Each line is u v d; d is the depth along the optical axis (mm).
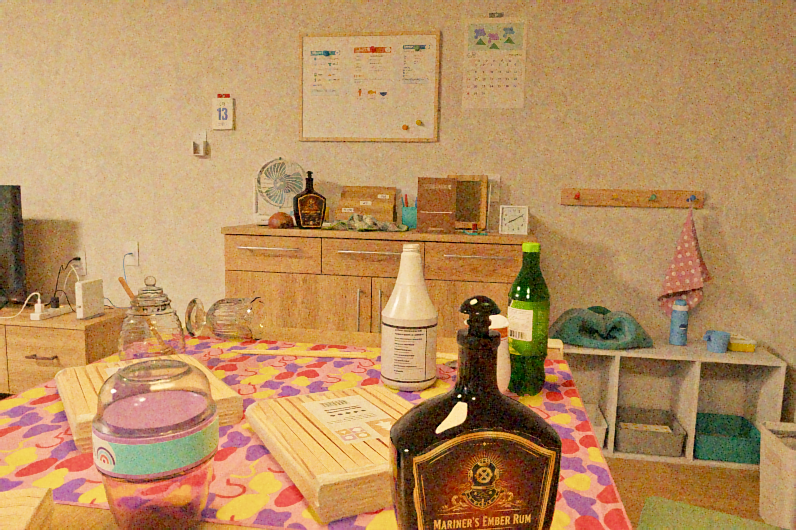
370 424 675
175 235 2827
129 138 2806
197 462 498
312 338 1221
